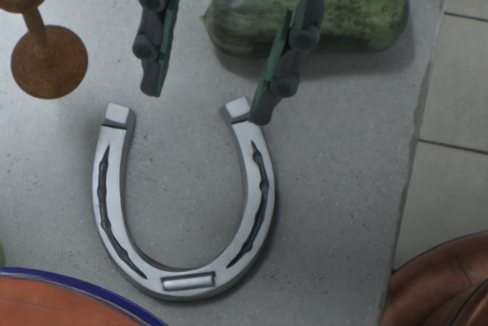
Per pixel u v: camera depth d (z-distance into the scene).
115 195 0.753
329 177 0.756
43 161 0.776
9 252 0.769
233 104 0.749
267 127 0.765
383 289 0.742
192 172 0.765
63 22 0.789
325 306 0.744
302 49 0.566
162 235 0.761
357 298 0.742
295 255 0.750
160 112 0.773
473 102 1.562
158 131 0.771
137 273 0.744
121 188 0.760
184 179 0.765
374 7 0.717
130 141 0.772
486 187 1.543
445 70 1.572
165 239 0.760
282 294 0.747
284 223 0.754
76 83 0.779
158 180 0.766
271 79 0.605
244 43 0.739
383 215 0.749
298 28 0.555
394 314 1.335
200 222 0.759
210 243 0.757
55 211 0.770
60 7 0.791
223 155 0.765
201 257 0.756
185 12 0.782
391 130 0.756
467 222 1.539
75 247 0.765
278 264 0.750
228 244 0.755
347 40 0.735
